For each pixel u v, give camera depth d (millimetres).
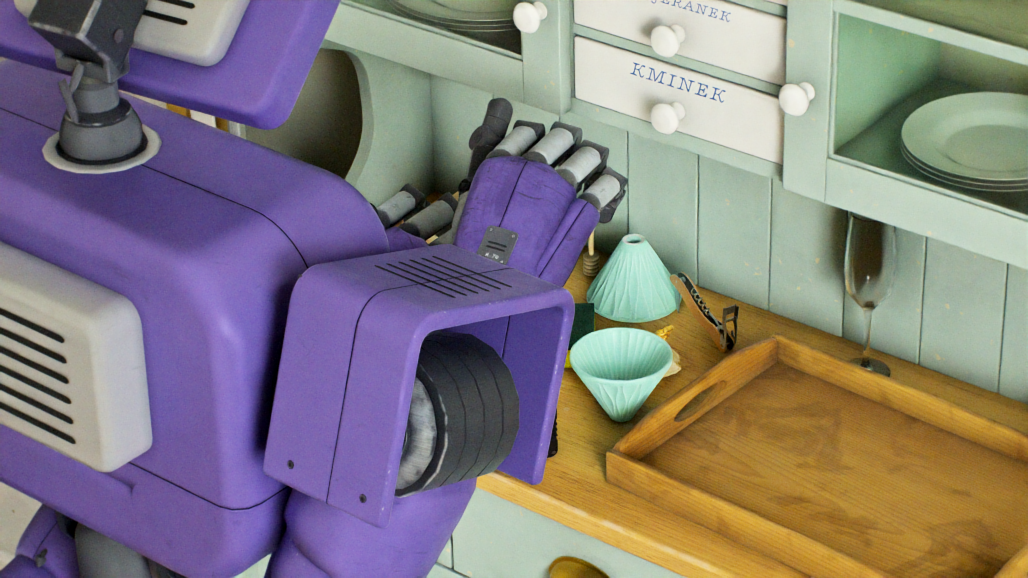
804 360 3117
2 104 2374
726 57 2771
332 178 2248
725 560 2829
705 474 2951
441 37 2997
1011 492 2907
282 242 2176
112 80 2241
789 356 3131
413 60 3040
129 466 2269
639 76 2857
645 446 2979
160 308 2151
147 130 2321
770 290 3243
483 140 2759
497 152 2710
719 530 2865
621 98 2887
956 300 3070
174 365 2170
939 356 3120
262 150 2291
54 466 2344
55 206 2212
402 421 2061
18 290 2190
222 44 2224
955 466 2952
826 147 2718
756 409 3060
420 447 2110
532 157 2695
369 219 2236
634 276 3244
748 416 3048
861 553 2819
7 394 2254
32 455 2360
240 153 2285
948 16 2595
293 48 2214
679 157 3244
